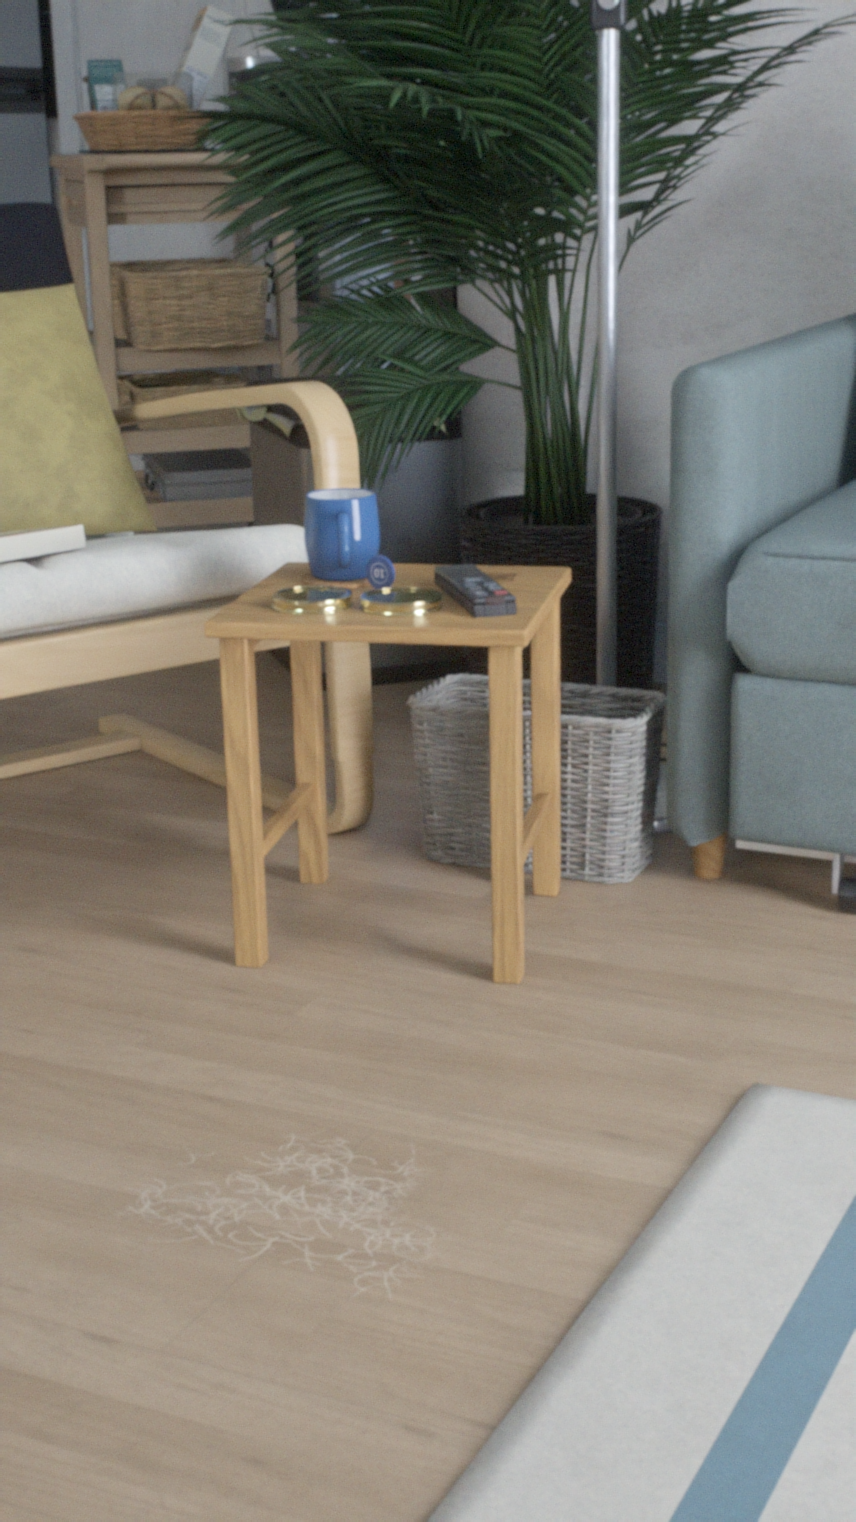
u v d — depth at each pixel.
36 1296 1.629
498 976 2.205
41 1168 1.832
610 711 2.738
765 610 2.303
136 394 4.183
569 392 3.166
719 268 3.176
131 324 4.127
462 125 2.592
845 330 2.739
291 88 3.076
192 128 4.112
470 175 2.940
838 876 2.369
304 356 5.227
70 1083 1.996
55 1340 1.568
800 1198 1.740
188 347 4.096
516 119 2.881
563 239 3.060
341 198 3.045
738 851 2.595
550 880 2.448
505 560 3.150
